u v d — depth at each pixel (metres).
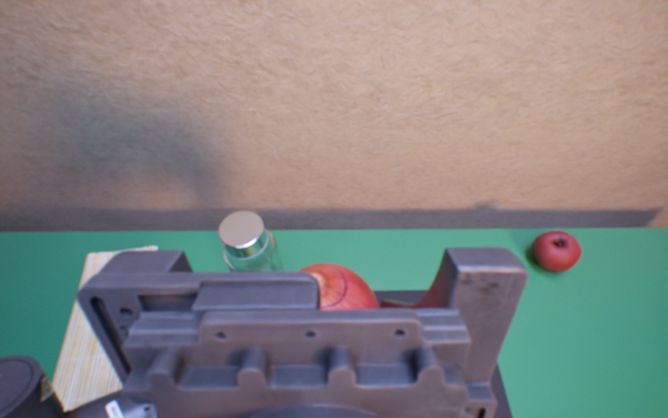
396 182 0.683
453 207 0.750
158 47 0.458
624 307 0.523
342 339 0.076
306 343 0.076
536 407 0.445
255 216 0.377
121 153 0.627
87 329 0.497
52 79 0.501
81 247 0.585
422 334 0.078
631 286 0.543
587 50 0.453
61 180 0.694
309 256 0.575
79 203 0.759
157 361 0.074
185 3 0.412
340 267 0.207
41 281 0.549
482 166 0.640
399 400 0.079
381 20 0.425
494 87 0.501
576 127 0.560
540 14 0.416
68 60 0.476
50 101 0.534
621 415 0.440
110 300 0.084
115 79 0.500
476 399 0.110
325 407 0.079
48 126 0.576
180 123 0.566
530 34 0.436
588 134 0.572
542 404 0.447
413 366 0.079
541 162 0.629
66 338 0.490
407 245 0.587
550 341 0.494
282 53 0.463
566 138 0.580
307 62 0.473
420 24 0.428
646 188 0.686
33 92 0.520
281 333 0.075
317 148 0.608
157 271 0.088
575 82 0.492
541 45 0.448
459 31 0.435
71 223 0.829
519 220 0.788
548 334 0.500
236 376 0.078
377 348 0.078
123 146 0.612
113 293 0.083
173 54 0.466
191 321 0.081
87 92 0.519
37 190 0.722
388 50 0.457
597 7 0.409
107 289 0.082
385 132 0.575
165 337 0.078
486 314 0.098
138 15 0.424
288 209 0.766
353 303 0.187
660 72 0.477
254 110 0.542
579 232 0.602
